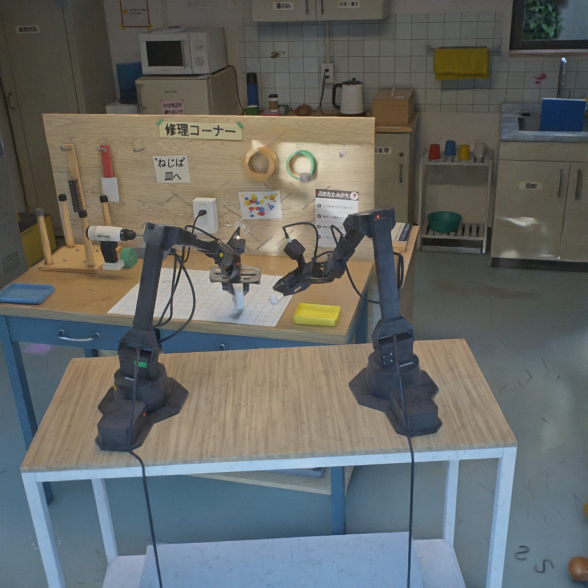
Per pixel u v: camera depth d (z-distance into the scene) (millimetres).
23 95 4922
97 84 5009
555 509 2622
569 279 4367
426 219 5096
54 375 3610
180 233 1749
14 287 2476
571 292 4207
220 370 1925
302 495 2745
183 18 4929
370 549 2149
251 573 2085
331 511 2421
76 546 2555
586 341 3694
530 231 4358
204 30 4580
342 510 2407
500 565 1754
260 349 2017
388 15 4524
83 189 2732
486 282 4378
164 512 2692
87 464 1594
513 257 4451
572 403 3210
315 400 1779
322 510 2667
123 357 1752
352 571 2076
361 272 2484
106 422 1638
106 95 5137
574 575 2302
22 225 5027
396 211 4670
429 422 1636
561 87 4522
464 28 4518
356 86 4610
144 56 4622
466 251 4791
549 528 2539
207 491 2787
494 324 3897
